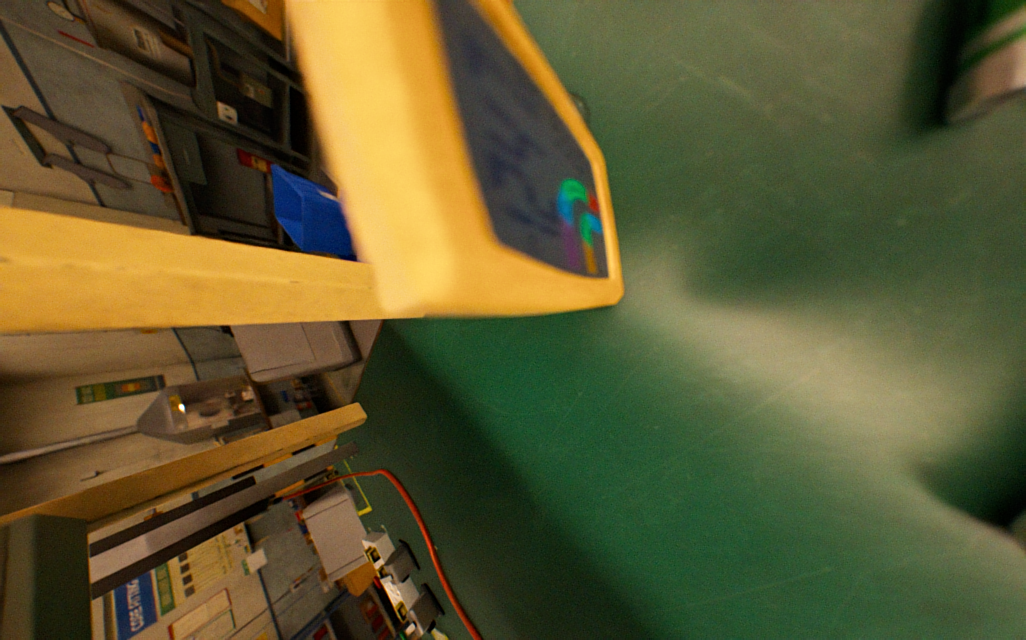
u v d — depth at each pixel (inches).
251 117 69.04
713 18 3.14
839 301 3.07
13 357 92.86
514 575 9.54
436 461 11.37
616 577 6.39
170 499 9.92
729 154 3.34
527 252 2.02
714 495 4.48
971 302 2.54
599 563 6.64
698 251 3.79
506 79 2.00
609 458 5.65
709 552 4.78
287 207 46.83
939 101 2.40
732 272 3.61
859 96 2.65
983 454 2.71
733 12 3.03
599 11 3.82
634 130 3.91
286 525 106.52
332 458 18.38
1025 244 2.31
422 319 9.14
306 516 29.49
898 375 2.93
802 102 2.88
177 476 9.82
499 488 8.72
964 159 2.39
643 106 3.77
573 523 6.88
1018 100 2.12
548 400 6.35
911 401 2.92
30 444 90.26
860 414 3.19
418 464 12.80
